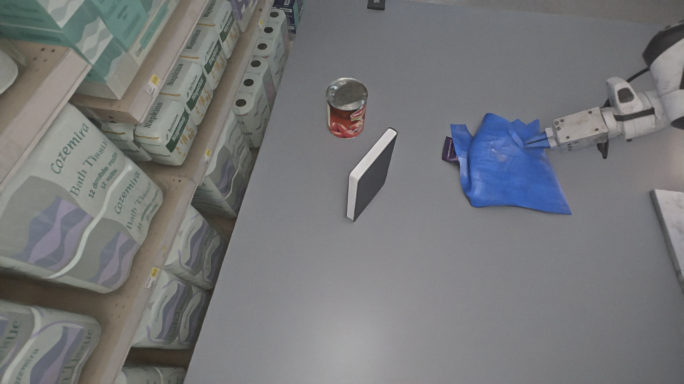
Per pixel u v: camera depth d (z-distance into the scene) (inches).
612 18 96.65
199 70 43.19
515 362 25.43
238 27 54.79
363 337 26.00
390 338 26.01
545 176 30.73
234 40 52.15
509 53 41.22
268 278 27.97
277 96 37.34
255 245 29.28
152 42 34.69
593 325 26.78
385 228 30.24
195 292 46.61
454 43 41.91
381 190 32.05
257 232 29.84
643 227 30.78
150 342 38.12
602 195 32.24
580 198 32.04
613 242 30.04
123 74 31.39
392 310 26.97
